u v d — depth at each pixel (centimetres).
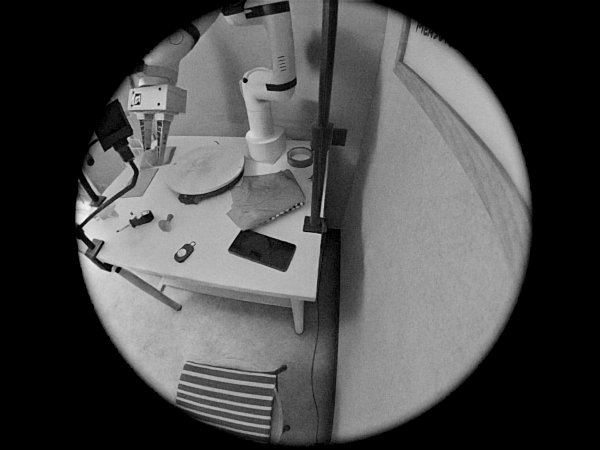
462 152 17.2
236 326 100.6
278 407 45.2
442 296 21.0
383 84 53.9
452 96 19.9
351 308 69.8
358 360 50.9
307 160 68.3
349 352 62.9
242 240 48.8
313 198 43.8
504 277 13.0
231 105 76.0
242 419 40.8
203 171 60.9
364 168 73.2
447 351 18.1
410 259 30.3
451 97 20.1
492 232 15.0
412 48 30.5
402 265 33.0
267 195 55.6
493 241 14.8
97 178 120.0
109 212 53.3
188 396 42.9
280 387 83.5
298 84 67.5
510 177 12.2
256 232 50.4
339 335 87.4
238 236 49.5
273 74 47.7
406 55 33.6
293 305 58.8
